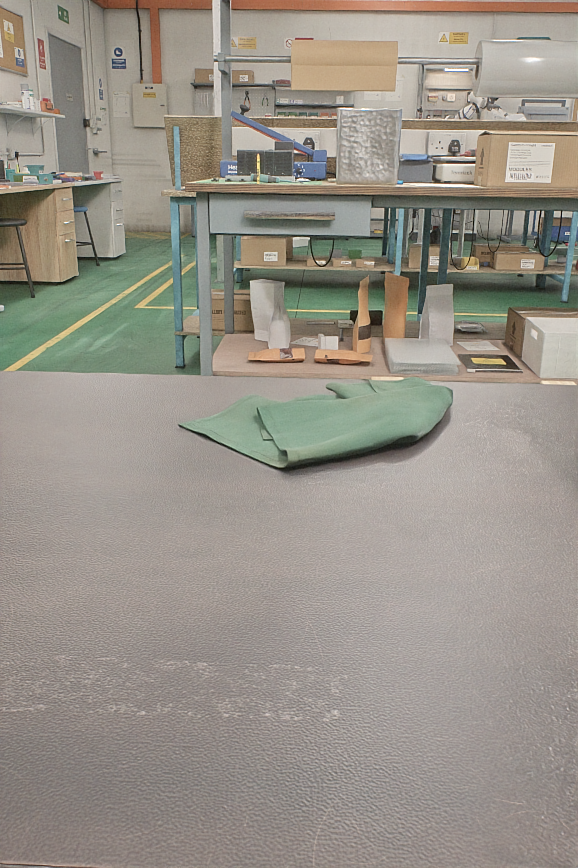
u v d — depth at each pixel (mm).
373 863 210
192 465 480
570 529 404
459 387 655
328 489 448
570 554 378
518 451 512
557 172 2575
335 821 223
